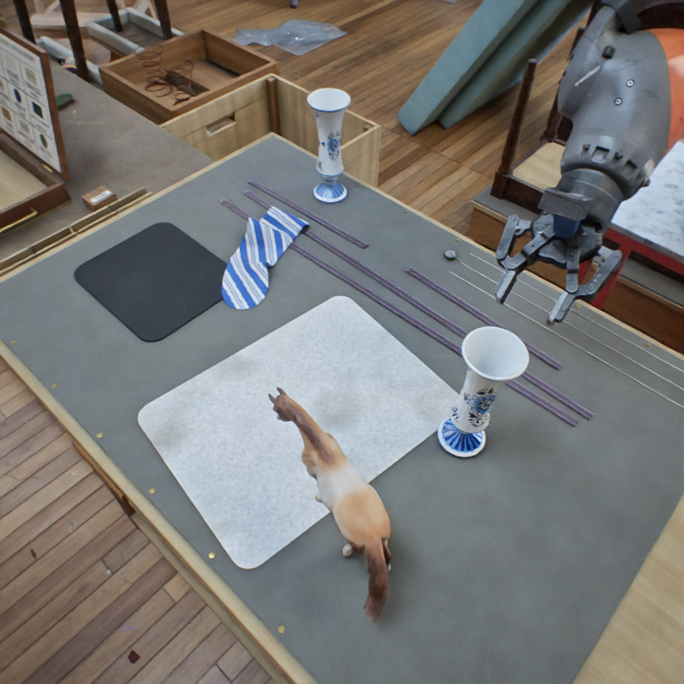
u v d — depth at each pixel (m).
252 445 0.742
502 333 0.626
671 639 0.608
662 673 0.588
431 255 0.975
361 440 0.747
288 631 0.606
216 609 1.358
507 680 0.578
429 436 0.754
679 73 0.633
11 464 1.703
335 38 3.517
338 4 3.842
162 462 0.728
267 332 0.865
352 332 0.863
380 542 0.555
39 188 1.351
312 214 1.039
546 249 0.676
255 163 1.142
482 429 0.695
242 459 0.729
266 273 0.929
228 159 1.160
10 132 1.375
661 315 1.730
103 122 1.546
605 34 0.652
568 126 2.487
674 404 0.788
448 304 0.903
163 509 0.689
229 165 1.137
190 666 1.372
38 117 1.240
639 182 0.658
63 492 1.648
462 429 0.694
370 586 0.570
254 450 0.737
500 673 0.582
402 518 0.684
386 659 0.589
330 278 0.938
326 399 0.787
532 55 2.709
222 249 0.981
